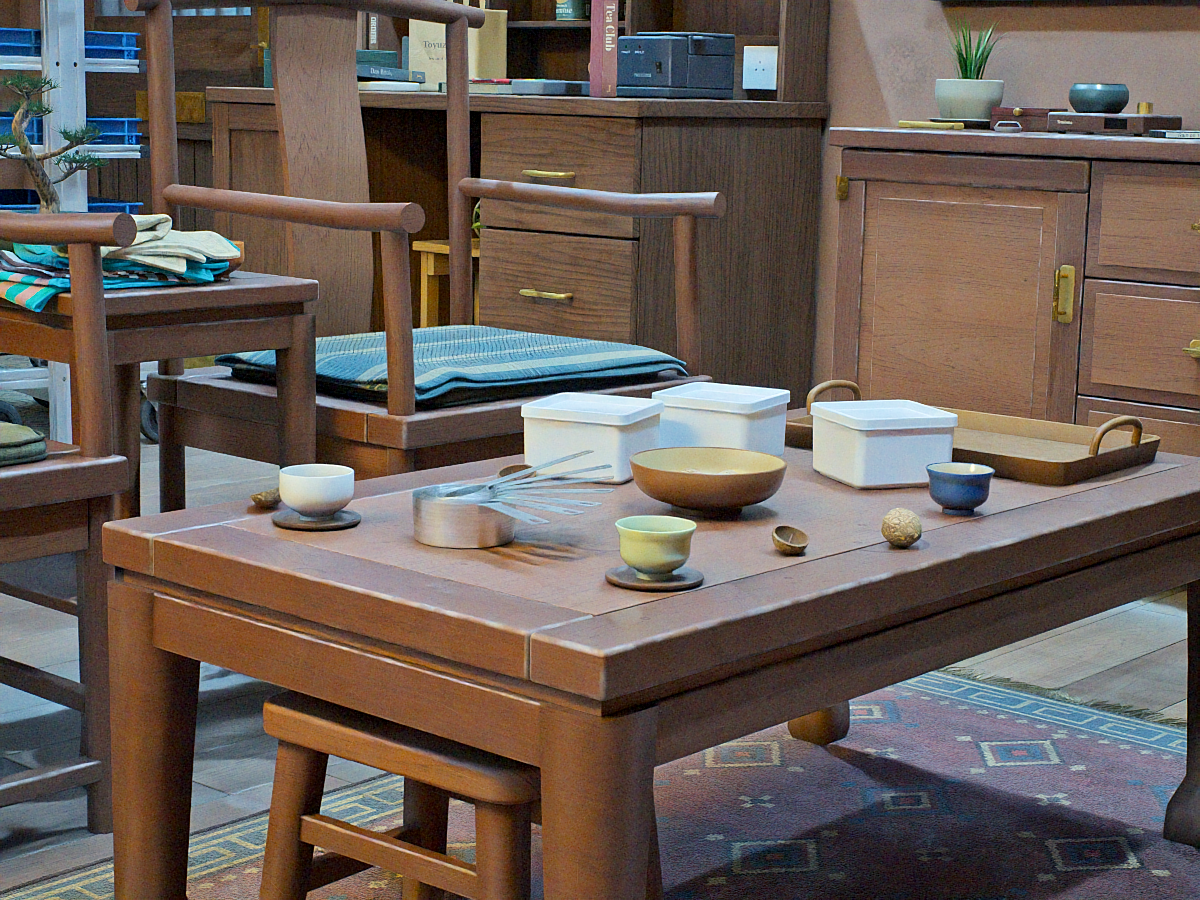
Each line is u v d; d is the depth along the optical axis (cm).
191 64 560.2
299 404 258.5
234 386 278.0
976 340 362.6
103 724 229.2
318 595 168.3
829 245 429.8
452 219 325.3
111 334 236.4
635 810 154.0
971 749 266.8
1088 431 237.4
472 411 263.8
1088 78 387.2
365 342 291.8
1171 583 216.3
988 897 217.7
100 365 223.2
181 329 244.1
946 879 222.4
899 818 240.8
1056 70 391.4
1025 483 216.7
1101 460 221.0
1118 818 242.6
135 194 584.8
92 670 228.2
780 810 242.5
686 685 158.2
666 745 156.3
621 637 152.2
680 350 298.1
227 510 193.5
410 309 256.4
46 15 441.3
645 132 385.6
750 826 237.0
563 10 454.7
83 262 221.5
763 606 162.5
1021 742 270.2
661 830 235.0
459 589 165.4
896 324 373.1
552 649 151.6
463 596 163.2
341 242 306.3
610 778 151.3
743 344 416.1
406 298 255.6
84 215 222.2
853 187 375.4
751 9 434.4
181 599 182.3
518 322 408.7
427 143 464.0
